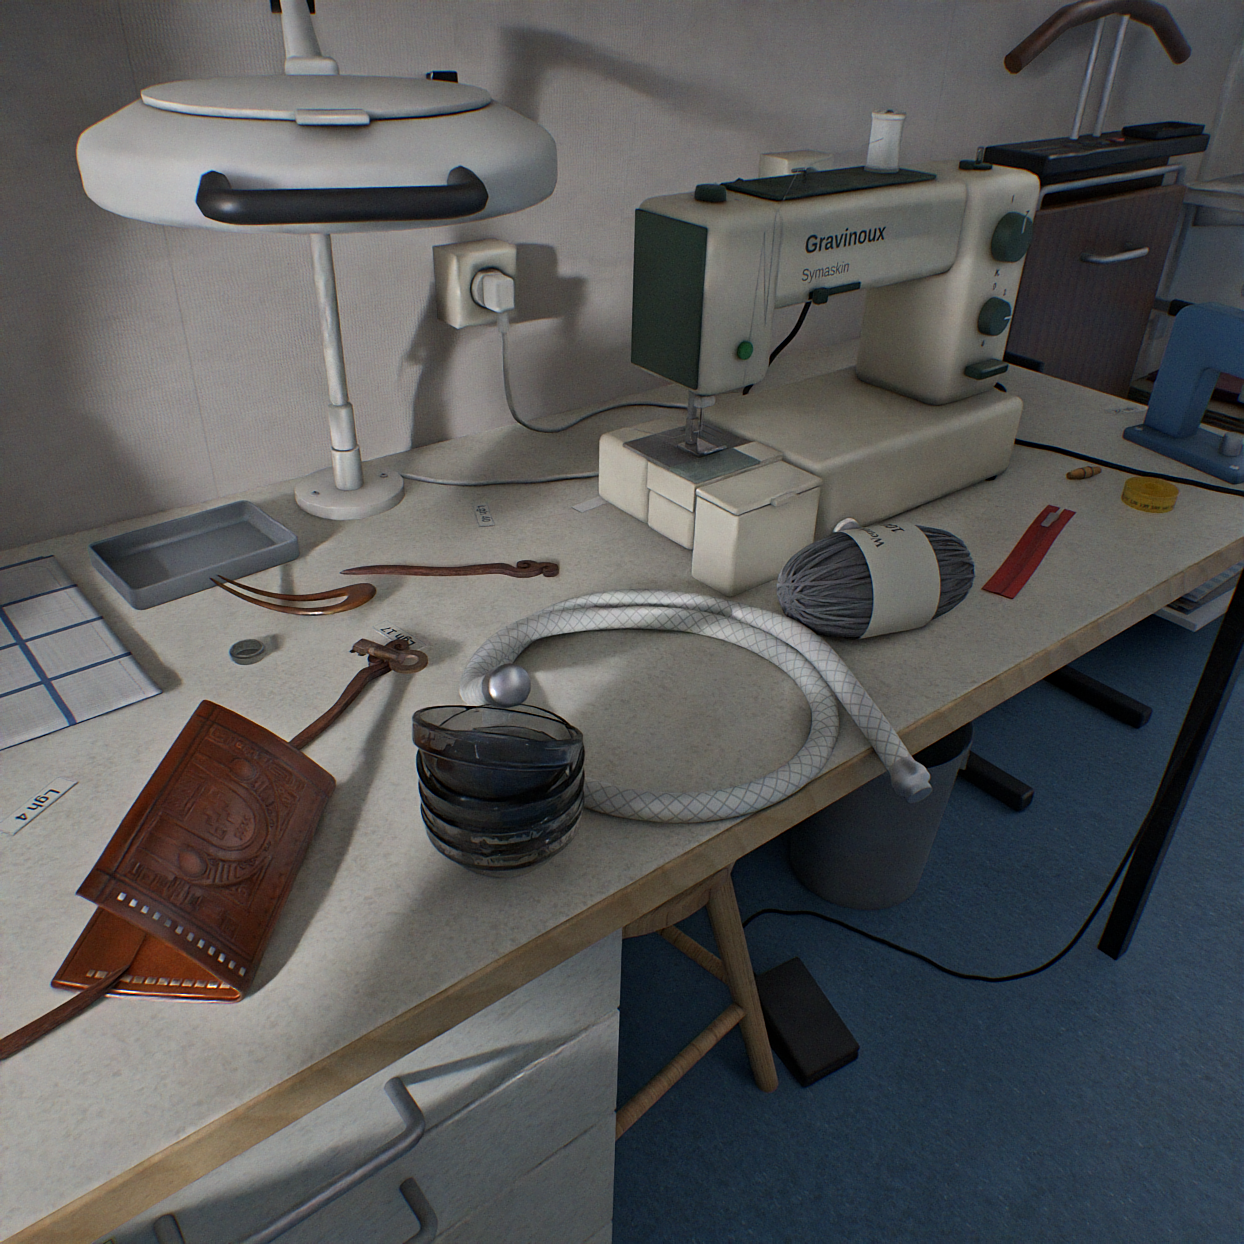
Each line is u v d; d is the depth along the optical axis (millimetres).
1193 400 1111
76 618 792
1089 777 1840
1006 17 1383
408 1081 575
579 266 1134
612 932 590
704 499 837
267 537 915
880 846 1482
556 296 1133
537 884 583
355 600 813
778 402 997
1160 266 1685
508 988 551
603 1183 778
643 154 1124
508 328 1028
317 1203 509
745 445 905
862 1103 1300
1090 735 1942
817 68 1222
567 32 1010
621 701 730
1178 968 1490
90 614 798
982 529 970
